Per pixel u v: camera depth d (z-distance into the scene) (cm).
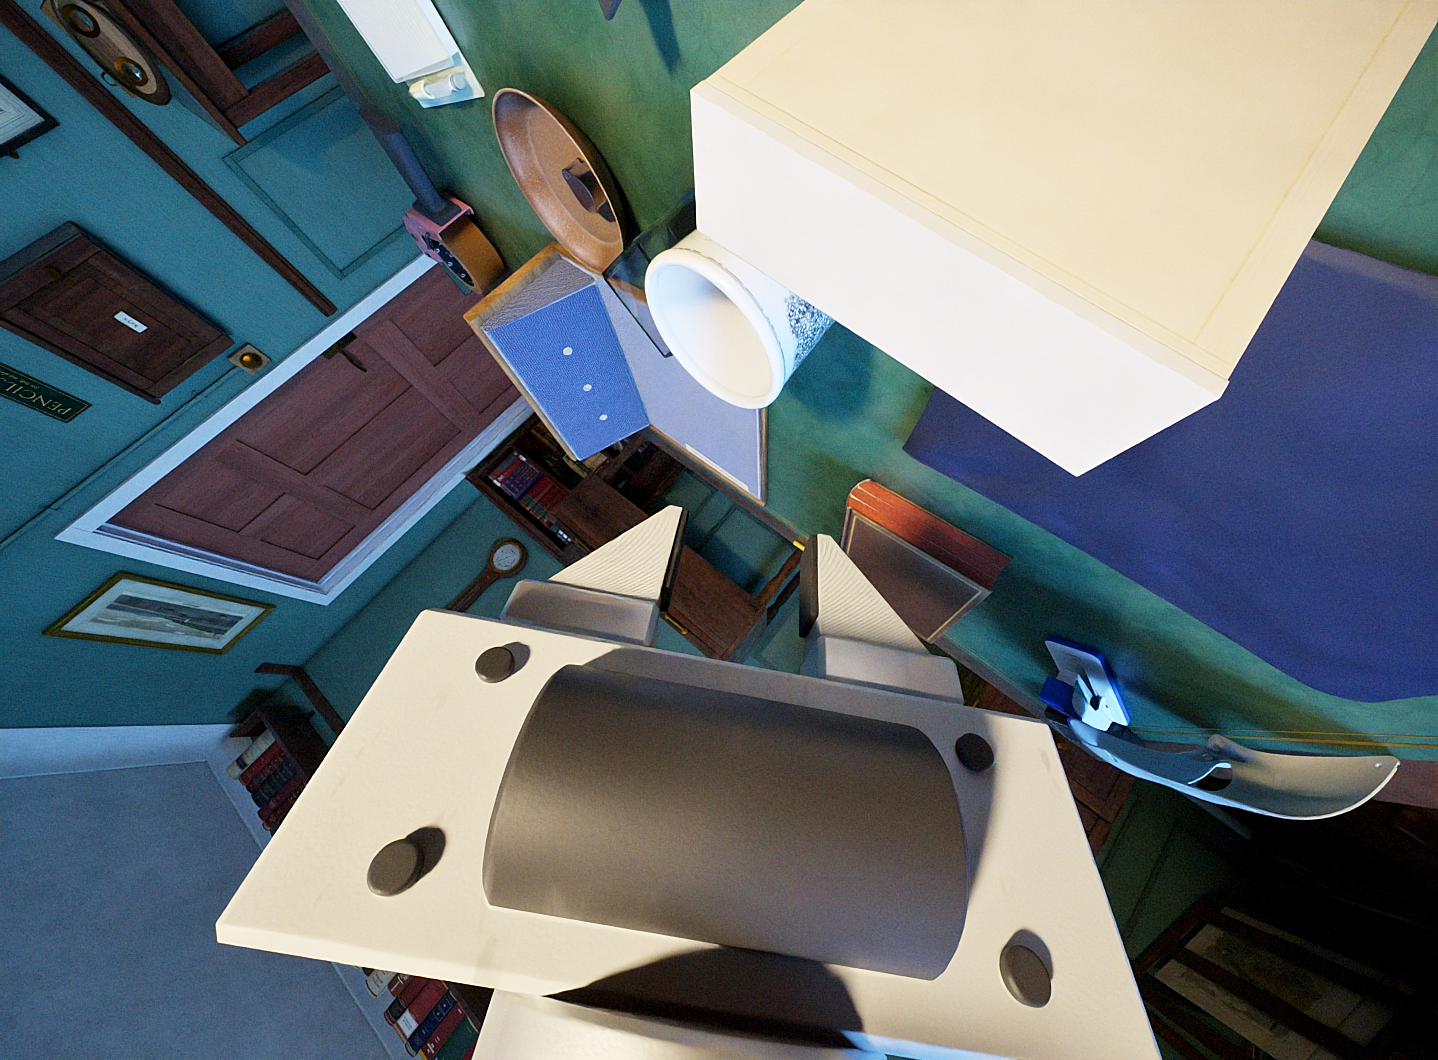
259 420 188.3
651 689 7.0
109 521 170.0
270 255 156.2
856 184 6.6
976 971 6.2
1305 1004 139.6
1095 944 6.5
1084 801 154.6
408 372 223.4
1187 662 37.8
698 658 8.6
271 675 252.5
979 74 7.3
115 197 127.2
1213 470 23.1
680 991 5.6
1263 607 27.4
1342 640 25.8
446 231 62.9
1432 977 155.5
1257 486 22.2
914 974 5.9
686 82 27.9
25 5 103.8
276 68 135.7
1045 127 7.0
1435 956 157.8
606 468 210.4
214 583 203.4
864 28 7.6
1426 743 29.1
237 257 151.7
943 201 6.5
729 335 31.0
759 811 5.8
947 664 10.5
